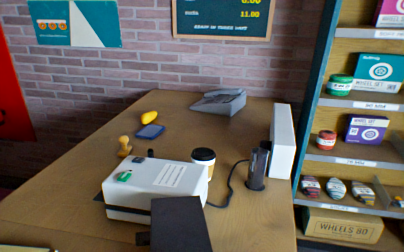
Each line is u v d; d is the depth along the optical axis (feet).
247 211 2.294
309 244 5.371
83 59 5.405
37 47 5.485
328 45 3.592
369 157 4.334
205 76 5.070
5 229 2.081
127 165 2.225
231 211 2.292
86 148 3.214
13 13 5.251
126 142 3.028
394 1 3.687
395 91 4.230
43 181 2.629
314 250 5.388
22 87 6.032
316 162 5.363
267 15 4.321
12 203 2.344
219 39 4.647
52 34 5.269
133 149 3.208
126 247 1.946
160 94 5.060
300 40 4.457
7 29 5.431
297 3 4.223
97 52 5.279
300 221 5.596
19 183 7.189
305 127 4.286
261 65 4.770
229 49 4.749
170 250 1.426
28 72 5.817
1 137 6.798
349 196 4.944
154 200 1.777
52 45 5.379
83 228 2.101
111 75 5.444
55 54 5.477
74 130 6.307
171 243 1.467
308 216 5.115
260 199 2.435
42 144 6.705
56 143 6.598
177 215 1.657
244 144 3.356
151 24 4.816
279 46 4.572
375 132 4.622
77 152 3.129
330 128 4.983
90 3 4.845
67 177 2.692
